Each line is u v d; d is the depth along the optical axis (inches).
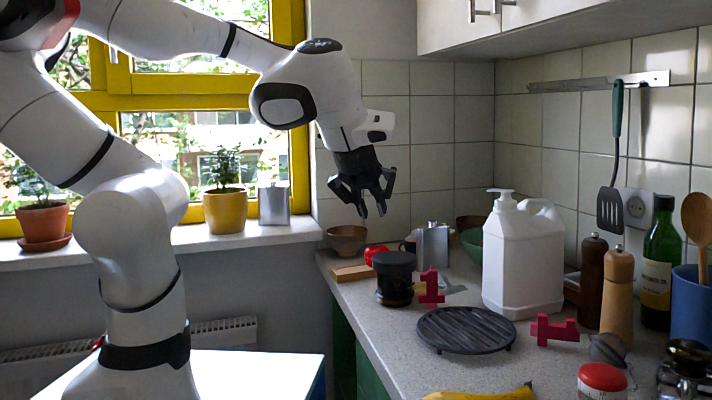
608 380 24.22
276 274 54.24
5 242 47.37
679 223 36.10
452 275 46.32
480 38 39.07
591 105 44.36
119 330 26.96
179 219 30.08
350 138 30.70
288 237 49.33
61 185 26.92
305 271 55.27
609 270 31.53
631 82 39.64
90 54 49.48
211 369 34.61
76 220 23.61
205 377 33.59
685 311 27.84
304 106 29.04
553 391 27.31
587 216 45.54
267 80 29.28
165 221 26.31
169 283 27.73
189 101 52.75
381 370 30.84
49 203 45.56
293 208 57.72
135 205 24.15
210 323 50.98
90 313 48.57
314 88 28.85
